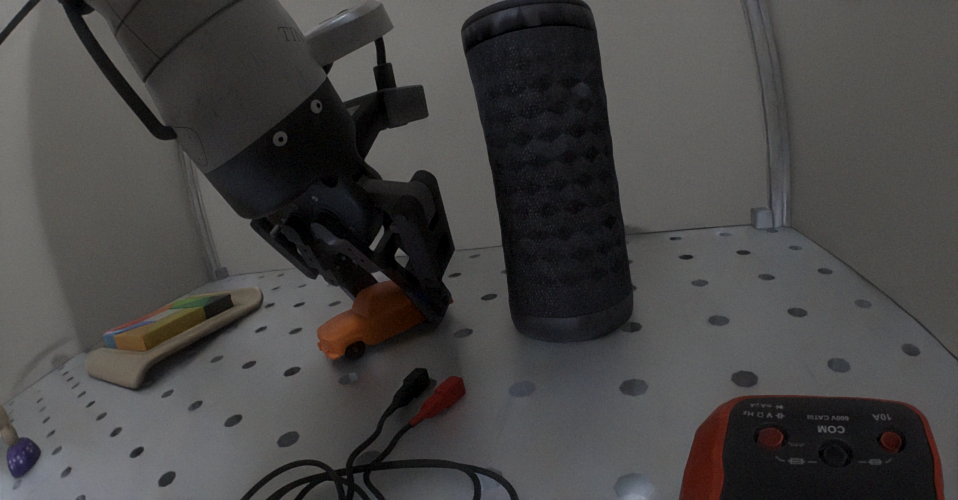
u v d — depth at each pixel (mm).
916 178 111
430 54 364
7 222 199
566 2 151
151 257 457
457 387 168
